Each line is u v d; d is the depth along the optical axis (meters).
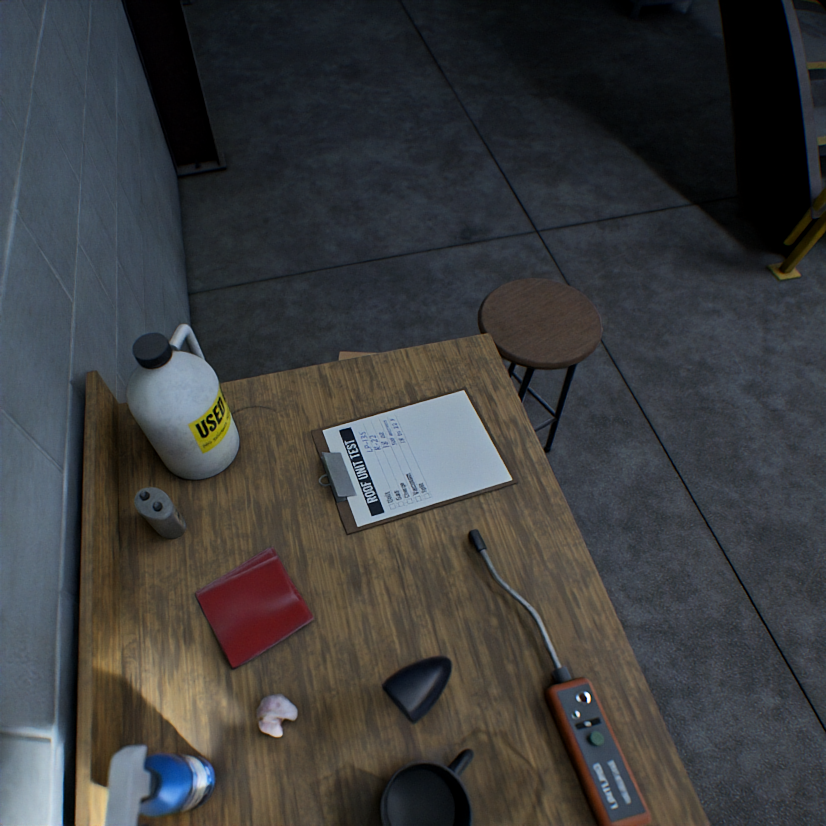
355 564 0.880
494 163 2.815
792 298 2.265
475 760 0.739
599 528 1.841
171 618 0.857
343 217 2.681
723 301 2.280
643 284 2.352
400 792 0.723
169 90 2.619
